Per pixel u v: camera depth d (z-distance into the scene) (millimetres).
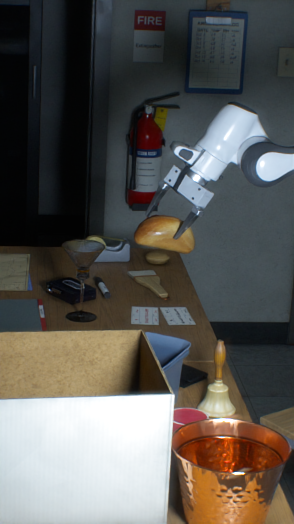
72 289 3155
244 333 5038
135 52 4615
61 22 6142
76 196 6444
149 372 2193
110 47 4586
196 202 2685
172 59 4640
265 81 4708
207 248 4903
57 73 6223
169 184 2726
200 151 2673
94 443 1994
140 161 4616
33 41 5426
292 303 5007
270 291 4994
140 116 4694
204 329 3008
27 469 1988
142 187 4646
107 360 2279
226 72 4635
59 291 3150
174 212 4839
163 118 4619
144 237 2722
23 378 2260
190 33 4573
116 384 2298
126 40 4598
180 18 4593
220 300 4983
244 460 2162
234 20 4575
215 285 4959
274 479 2018
